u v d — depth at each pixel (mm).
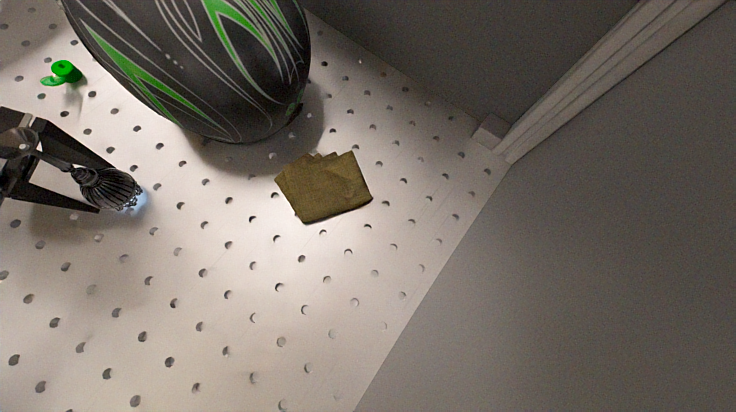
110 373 427
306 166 495
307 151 525
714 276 114
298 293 451
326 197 479
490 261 306
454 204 503
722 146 153
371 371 424
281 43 367
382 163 523
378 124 546
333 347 431
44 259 458
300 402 410
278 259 466
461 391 203
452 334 273
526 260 240
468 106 542
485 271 300
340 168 500
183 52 325
